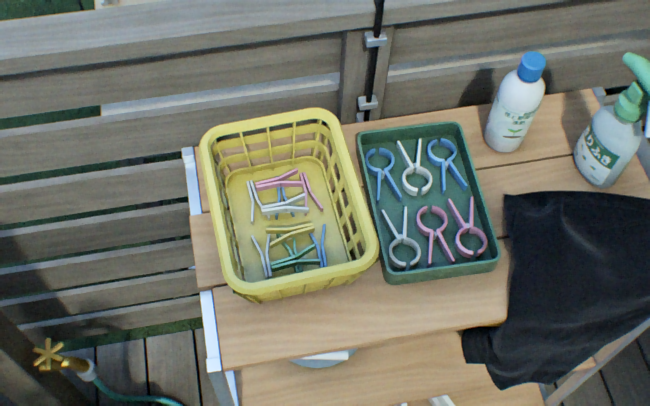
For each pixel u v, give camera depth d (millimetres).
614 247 922
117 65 923
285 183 936
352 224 934
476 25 989
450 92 1111
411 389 1152
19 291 1402
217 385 882
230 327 861
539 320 889
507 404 1422
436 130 989
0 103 942
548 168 983
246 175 964
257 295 827
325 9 860
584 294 879
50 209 1177
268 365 1168
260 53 955
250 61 965
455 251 913
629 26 1056
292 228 901
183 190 1204
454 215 929
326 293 885
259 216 933
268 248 900
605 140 896
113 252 1359
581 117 1028
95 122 1015
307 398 1142
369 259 811
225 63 959
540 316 883
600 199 958
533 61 866
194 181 981
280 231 903
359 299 882
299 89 1051
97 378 1458
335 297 883
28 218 1188
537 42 1047
